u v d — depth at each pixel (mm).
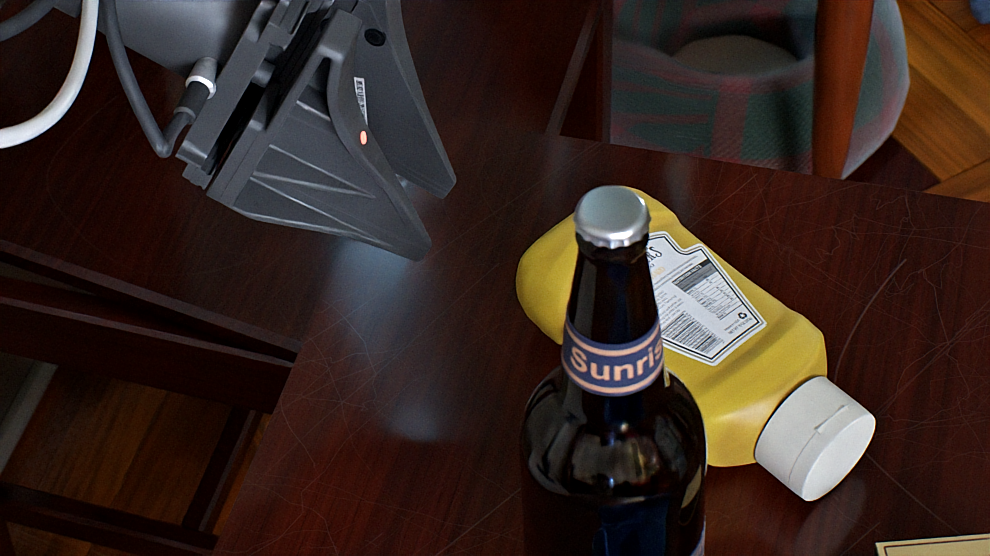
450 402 822
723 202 888
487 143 929
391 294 867
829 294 844
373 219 757
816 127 1665
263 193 756
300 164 743
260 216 750
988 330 823
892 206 877
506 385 826
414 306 861
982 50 2012
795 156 1801
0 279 1318
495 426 811
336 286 874
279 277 1267
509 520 778
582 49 1401
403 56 759
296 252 1281
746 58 1982
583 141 924
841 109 1636
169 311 1266
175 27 713
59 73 1427
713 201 889
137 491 1715
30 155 1369
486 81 1381
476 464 798
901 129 1942
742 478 782
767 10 1957
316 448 811
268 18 692
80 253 1298
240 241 1293
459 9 1438
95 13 644
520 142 927
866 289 845
